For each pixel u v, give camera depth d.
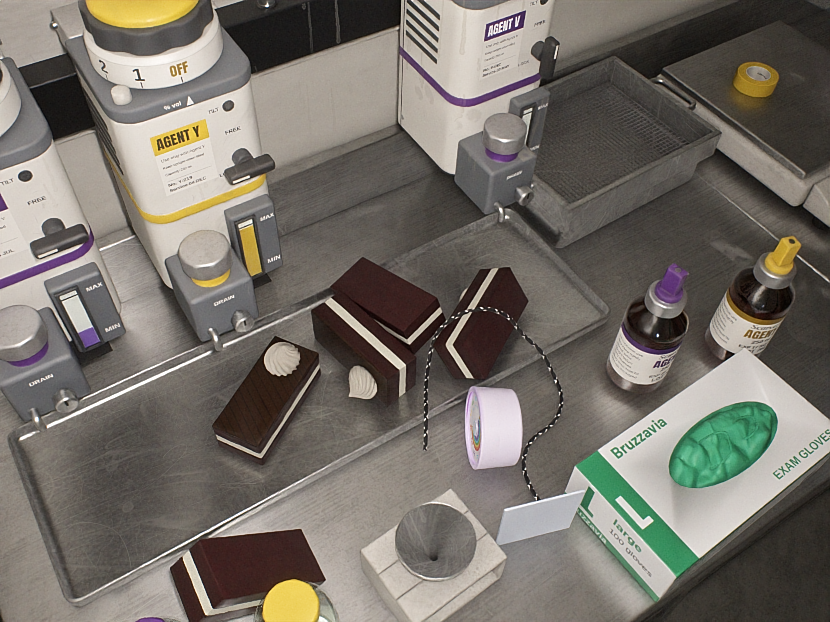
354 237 0.980
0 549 0.728
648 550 0.679
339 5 0.696
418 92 0.767
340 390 0.839
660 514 0.695
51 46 0.669
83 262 0.603
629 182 0.940
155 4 0.519
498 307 0.847
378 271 0.870
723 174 1.067
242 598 0.612
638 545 0.690
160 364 0.837
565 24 1.029
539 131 0.784
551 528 0.742
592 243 0.983
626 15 1.084
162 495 0.761
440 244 0.967
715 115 1.065
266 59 0.693
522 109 0.740
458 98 0.716
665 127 1.051
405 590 0.664
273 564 0.656
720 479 0.719
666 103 1.040
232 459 0.787
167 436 0.801
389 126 0.973
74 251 0.590
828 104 1.065
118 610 0.697
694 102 1.040
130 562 0.721
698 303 0.927
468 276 0.941
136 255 0.871
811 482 0.789
